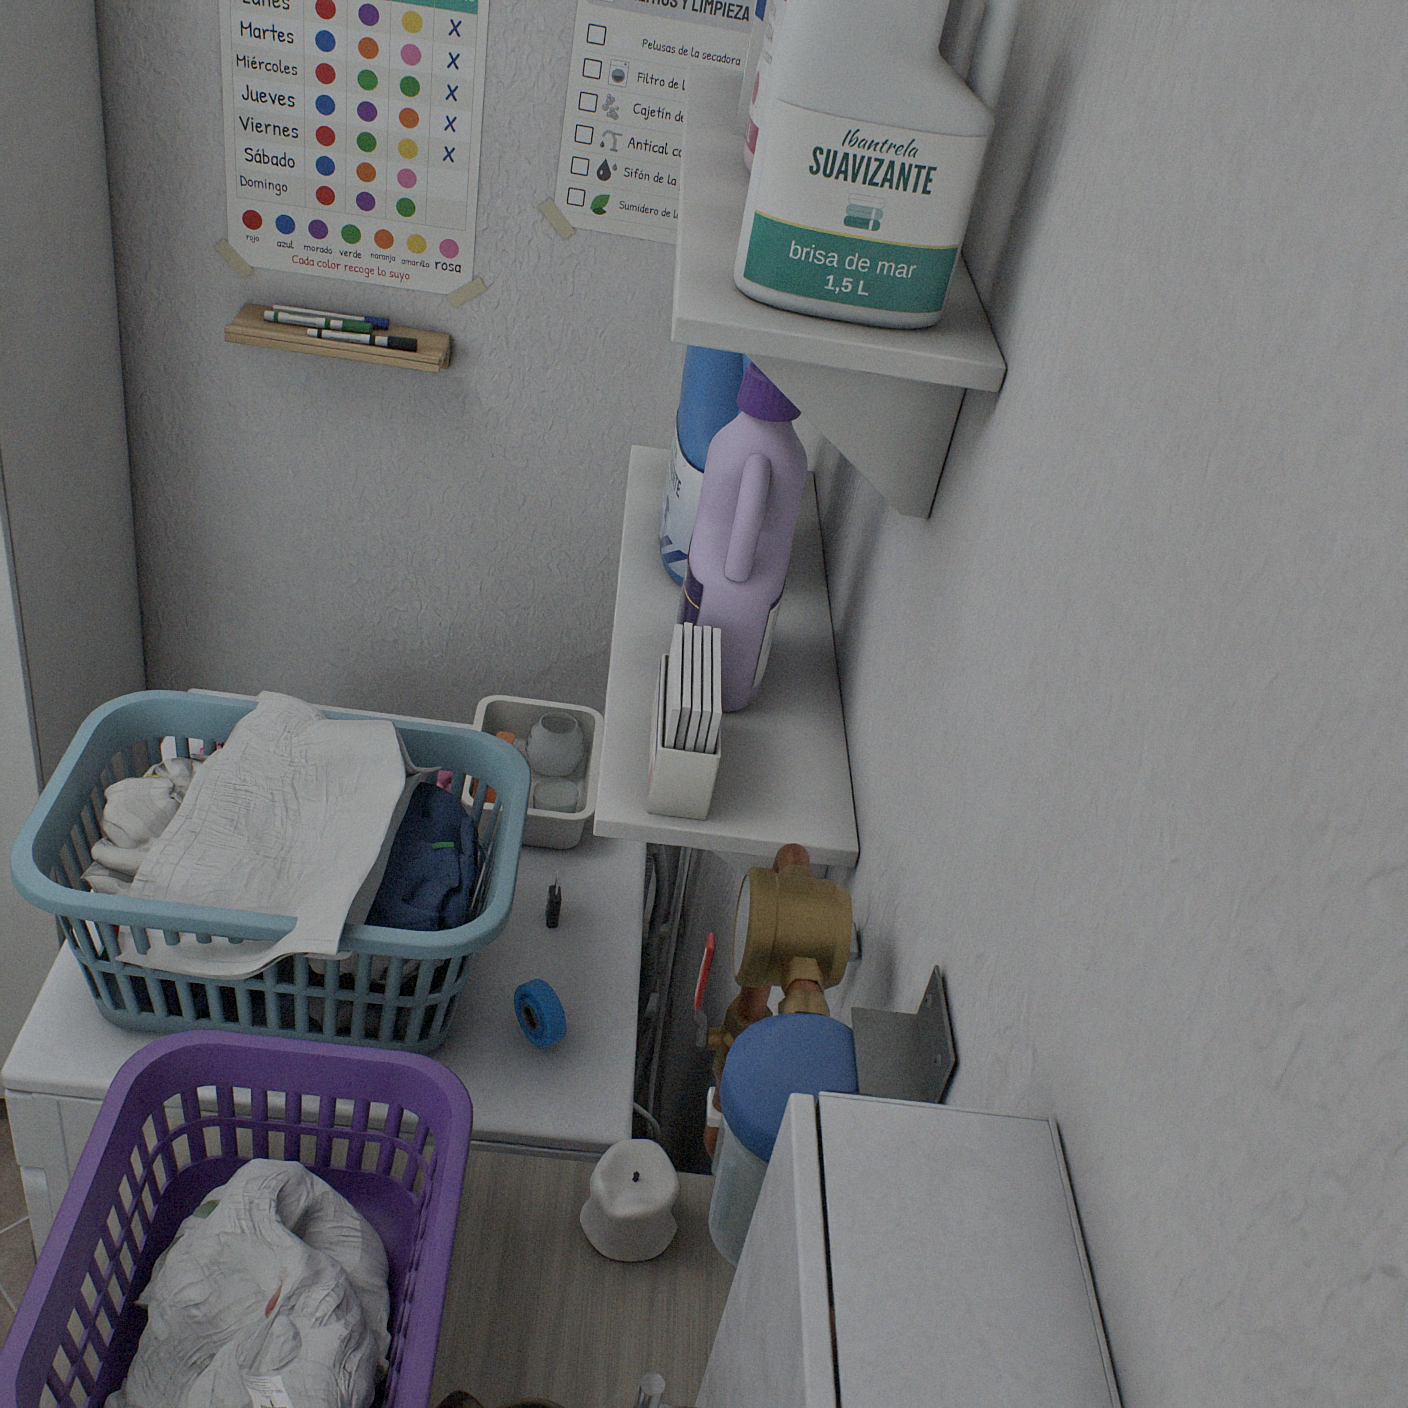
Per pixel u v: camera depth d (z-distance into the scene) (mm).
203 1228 1095
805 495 1555
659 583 1369
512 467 2006
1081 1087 616
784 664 1293
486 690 2228
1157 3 702
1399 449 437
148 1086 1123
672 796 1093
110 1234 1062
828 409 982
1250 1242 462
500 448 1989
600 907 1588
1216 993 507
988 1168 609
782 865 996
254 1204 1105
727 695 1206
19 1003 2048
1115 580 656
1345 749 445
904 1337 541
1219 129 606
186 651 2193
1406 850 406
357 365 1921
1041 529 773
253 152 1761
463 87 1714
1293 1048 452
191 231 1820
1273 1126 457
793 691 1262
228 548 2087
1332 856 444
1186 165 637
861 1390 522
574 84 1711
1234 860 507
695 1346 1168
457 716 2258
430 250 1829
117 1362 1075
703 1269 1224
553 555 2087
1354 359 471
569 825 1621
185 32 1684
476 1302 1169
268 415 1965
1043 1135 627
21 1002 2047
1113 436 683
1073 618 704
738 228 1002
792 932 919
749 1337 644
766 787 1151
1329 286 494
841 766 1188
